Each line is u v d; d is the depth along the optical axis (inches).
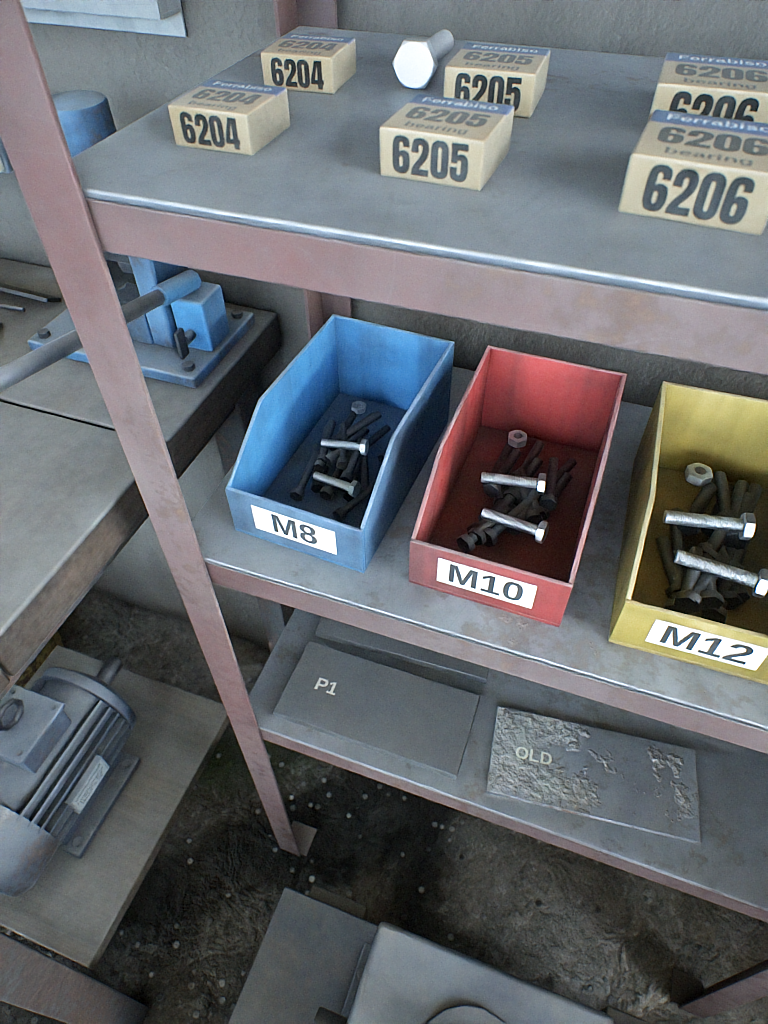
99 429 27.23
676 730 33.39
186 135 15.74
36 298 33.05
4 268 36.09
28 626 21.91
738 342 11.93
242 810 50.80
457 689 34.43
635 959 44.29
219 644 27.90
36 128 13.57
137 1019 41.30
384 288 13.63
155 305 26.01
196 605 26.11
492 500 25.32
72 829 43.67
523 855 48.57
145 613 62.71
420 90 18.64
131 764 47.04
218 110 15.11
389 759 32.51
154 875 47.86
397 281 13.42
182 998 43.06
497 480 24.14
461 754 32.17
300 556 23.78
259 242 13.88
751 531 21.83
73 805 41.49
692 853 29.61
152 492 21.54
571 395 25.56
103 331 17.07
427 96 15.29
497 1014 27.63
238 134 15.29
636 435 27.95
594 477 23.00
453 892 47.00
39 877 42.80
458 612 22.16
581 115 17.23
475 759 32.48
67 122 23.92
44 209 14.96
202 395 28.66
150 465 20.52
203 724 49.57
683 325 12.06
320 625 37.06
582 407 25.76
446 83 17.08
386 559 23.67
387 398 28.84
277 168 15.08
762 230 12.67
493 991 28.15
